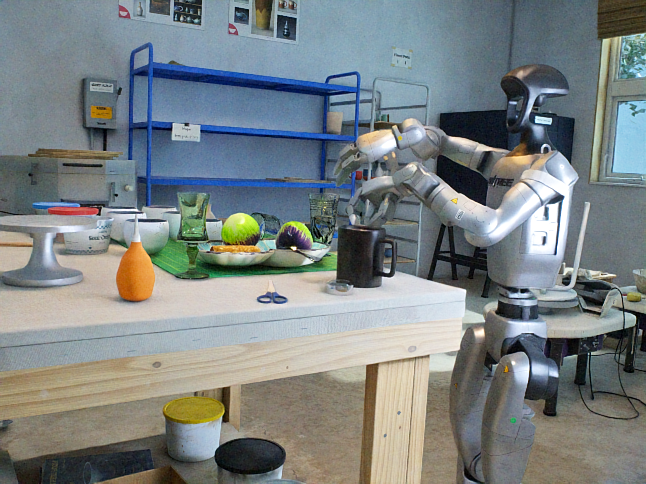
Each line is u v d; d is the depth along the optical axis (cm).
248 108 484.3
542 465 229.3
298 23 496.4
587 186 554.1
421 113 575.2
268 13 481.7
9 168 324.3
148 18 434.5
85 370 81.8
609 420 274.4
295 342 98.6
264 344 95.7
